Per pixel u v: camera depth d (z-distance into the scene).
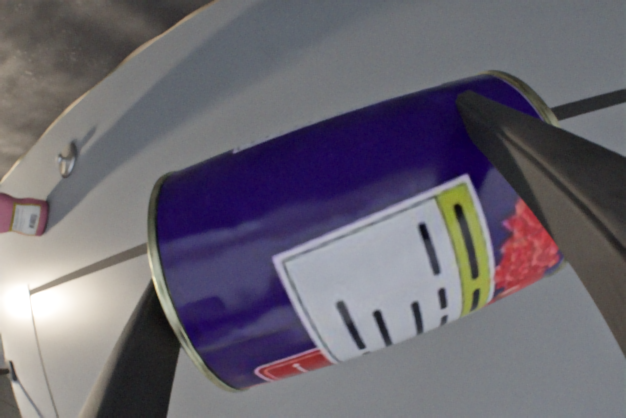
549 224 0.051
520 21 0.310
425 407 0.316
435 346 0.320
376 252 0.080
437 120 0.087
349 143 0.088
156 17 0.454
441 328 0.320
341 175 0.083
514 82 0.091
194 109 0.447
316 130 0.095
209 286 0.080
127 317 0.464
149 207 0.089
